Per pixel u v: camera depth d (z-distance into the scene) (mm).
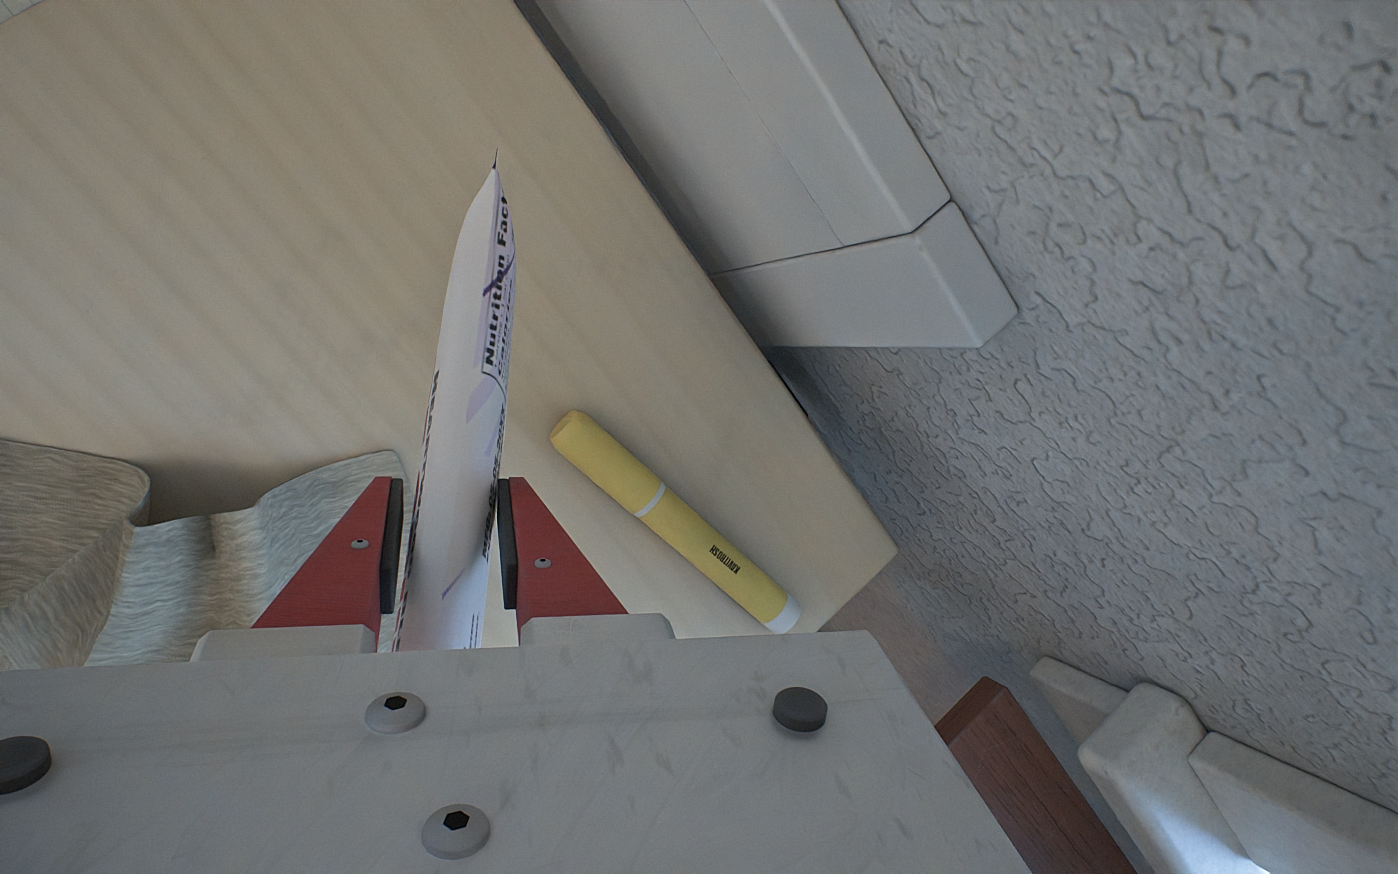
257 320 312
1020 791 434
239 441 314
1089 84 200
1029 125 222
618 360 357
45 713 92
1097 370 267
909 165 258
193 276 305
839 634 122
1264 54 165
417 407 333
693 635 379
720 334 371
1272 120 173
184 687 98
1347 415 206
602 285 352
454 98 327
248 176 307
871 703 110
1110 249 229
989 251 269
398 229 325
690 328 366
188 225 303
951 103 239
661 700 106
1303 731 314
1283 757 337
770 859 87
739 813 91
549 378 349
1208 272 210
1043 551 379
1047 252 249
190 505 311
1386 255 173
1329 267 184
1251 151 180
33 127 286
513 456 347
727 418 375
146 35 294
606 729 100
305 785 88
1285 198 182
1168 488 279
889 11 234
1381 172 163
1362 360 193
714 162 330
